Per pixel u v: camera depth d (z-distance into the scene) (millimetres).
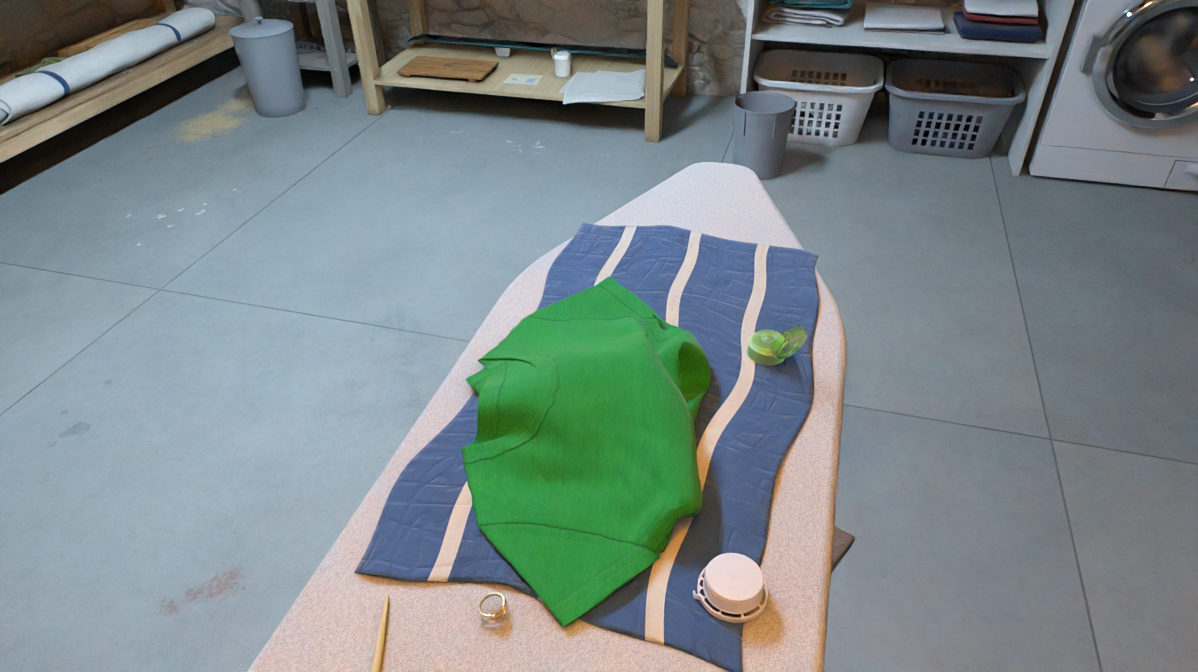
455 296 2499
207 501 1854
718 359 814
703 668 551
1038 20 3053
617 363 734
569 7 3750
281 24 3558
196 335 2368
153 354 2300
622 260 968
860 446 1946
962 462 1897
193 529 1790
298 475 1912
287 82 3625
